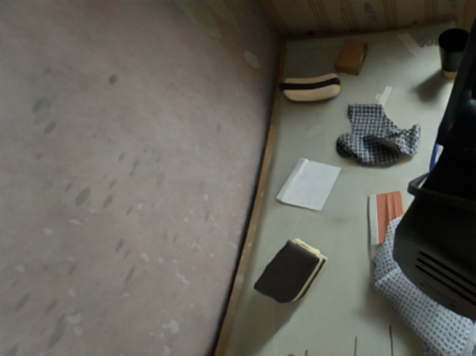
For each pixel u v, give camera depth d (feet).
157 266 1.138
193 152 1.354
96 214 0.981
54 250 0.888
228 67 1.717
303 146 1.838
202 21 1.595
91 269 0.957
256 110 1.913
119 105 1.096
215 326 1.376
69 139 0.950
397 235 0.302
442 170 0.366
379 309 1.326
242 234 1.596
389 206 1.559
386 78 2.156
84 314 0.936
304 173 1.713
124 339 1.028
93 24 1.083
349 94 2.078
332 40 2.417
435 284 0.333
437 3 2.473
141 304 1.079
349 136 1.799
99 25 1.100
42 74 0.928
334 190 1.655
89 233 0.960
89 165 0.983
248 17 2.071
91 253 0.960
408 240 0.292
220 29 1.727
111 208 1.020
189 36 1.479
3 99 0.849
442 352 1.164
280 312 1.348
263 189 1.684
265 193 1.668
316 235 1.519
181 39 1.426
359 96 2.064
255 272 1.444
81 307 0.931
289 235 1.528
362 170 1.720
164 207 1.186
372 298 1.350
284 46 2.386
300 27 2.496
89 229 0.961
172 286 1.188
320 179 1.690
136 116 1.143
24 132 0.869
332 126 1.920
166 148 1.231
